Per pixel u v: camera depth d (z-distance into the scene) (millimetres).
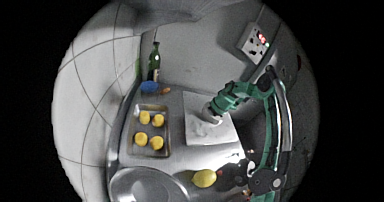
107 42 67
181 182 215
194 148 318
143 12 79
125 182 127
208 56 390
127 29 106
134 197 116
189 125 365
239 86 230
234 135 418
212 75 510
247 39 206
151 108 343
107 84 146
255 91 172
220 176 260
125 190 110
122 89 255
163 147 279
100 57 74
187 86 578
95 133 104
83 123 62
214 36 276
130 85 331
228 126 447
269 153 63
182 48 341
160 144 250
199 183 185
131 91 328
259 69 384
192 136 335
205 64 437
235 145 392
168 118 317
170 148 248
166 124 337
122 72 218
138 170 161
